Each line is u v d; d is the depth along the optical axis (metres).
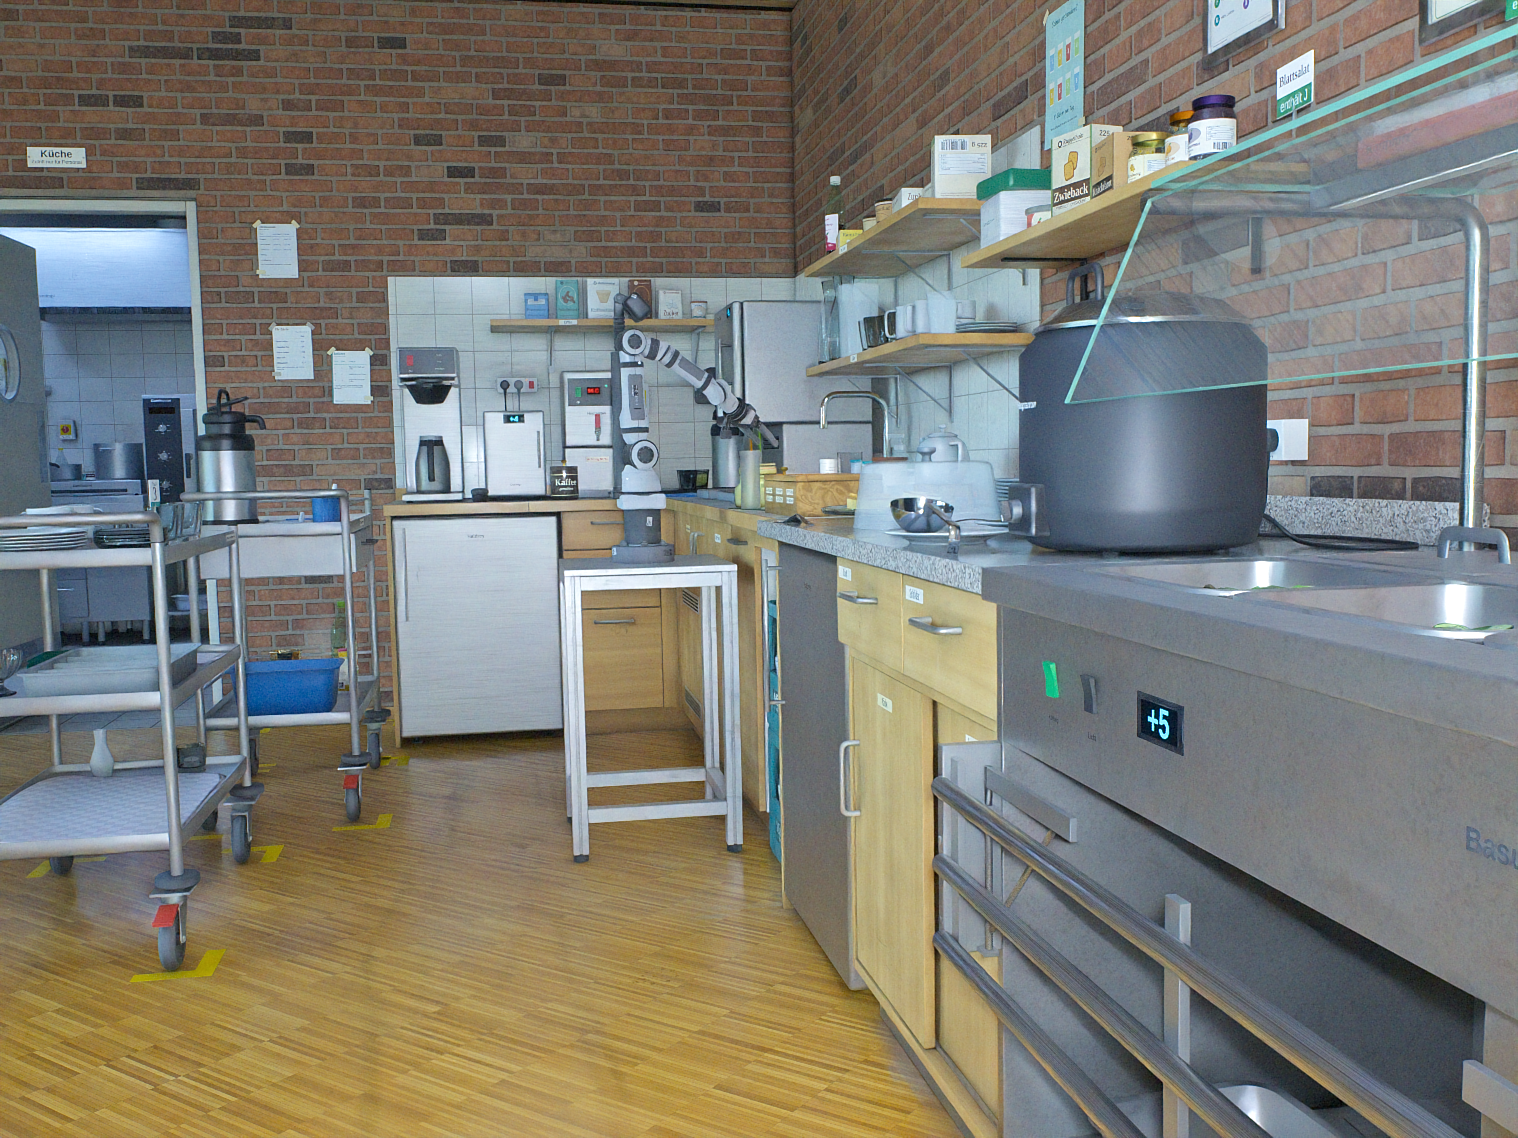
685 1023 2.547
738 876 3.443
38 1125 2.190
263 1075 2.360
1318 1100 1.793
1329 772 1.005
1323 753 1.011
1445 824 0.881
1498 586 1.275
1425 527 1.889
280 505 5.545
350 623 4.023
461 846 3.764
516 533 5.092
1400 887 0.928
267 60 5.393
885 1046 2.430
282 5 5.386
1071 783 1.690
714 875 3.456
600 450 5.494
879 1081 2.293
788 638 3.009
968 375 3.746
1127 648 1.324
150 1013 2.639
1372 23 1.998
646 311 3.758
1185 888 1.731
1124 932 1.143
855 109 4.823
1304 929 1.768
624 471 3.718
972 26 3.633
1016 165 3.350
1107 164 2.489
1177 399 1.733
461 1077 2.339
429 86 5.515
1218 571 1.608
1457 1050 1.826
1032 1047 1.357
